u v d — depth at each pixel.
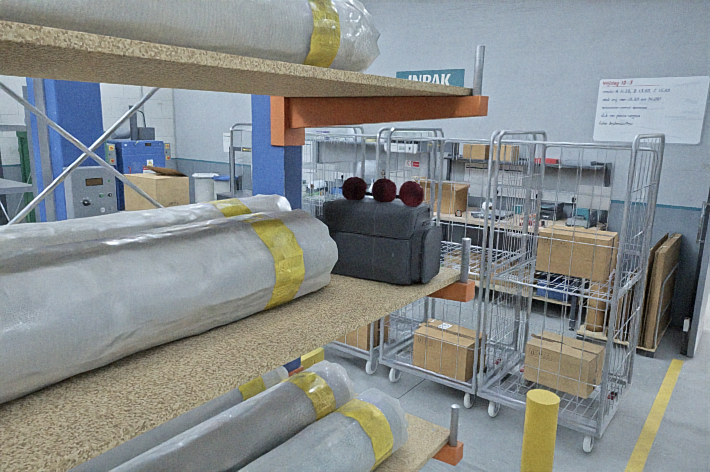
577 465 3.026
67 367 0.732
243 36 0.868
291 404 1.340
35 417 0.682
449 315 5.295
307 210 7.796
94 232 0.981
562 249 3.333
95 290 0.750
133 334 0.797
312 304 1.112
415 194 1.225
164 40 0.771
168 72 0.802
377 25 6.641
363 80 0.936
